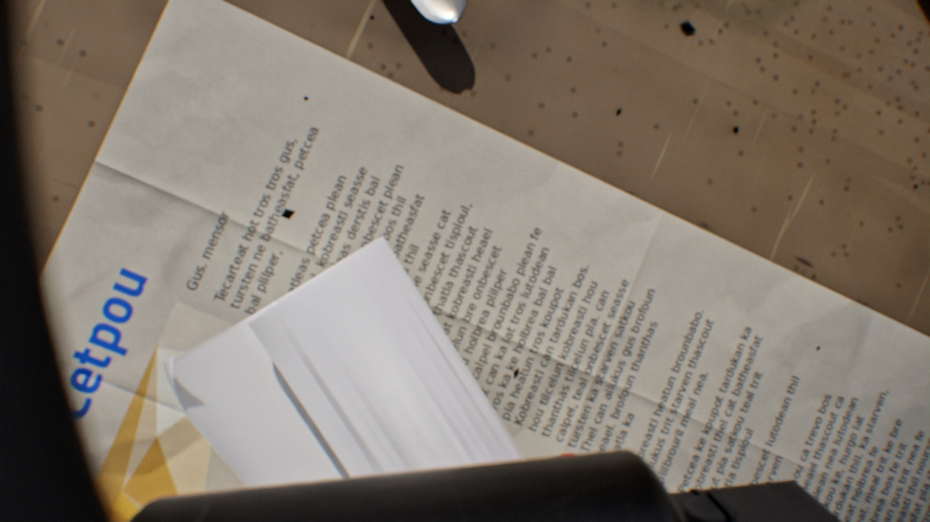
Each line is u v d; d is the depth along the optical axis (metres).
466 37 0.156
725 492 0.090
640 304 0.162
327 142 0.151
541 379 0.159
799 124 0.169
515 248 0.157
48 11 0.143
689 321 0.164
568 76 0.160
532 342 0.158
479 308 0.156
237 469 0.114
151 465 0.146
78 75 0.144
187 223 0.147
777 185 0.168
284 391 0.146
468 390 0.132
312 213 0.151
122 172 0.145
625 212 0.161
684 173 0.164
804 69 0.169
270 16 0.150
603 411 0.161
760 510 0.085
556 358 0.159
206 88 0.147
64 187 0.144
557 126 0.160
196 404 0.119
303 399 0.129
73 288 0.143
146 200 0.145
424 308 0.133
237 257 0.148
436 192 0.155
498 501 0.064
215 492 0.072
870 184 0.172
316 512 0.065
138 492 0.146
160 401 0.146
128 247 0.145
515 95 0.158
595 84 0.161
